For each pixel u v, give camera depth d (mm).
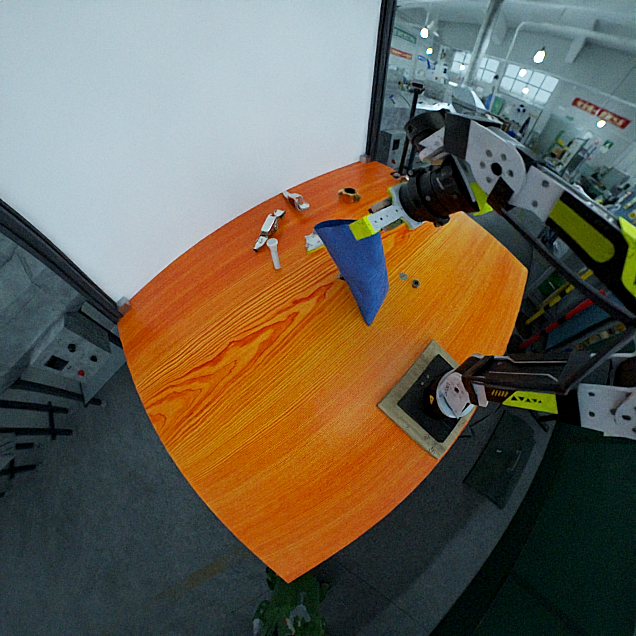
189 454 359
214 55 234
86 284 349
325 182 793
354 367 469
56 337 452
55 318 463
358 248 401
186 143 381
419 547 670
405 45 3797
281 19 229
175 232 553
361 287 454
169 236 544
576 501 252
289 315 526
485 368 262
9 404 474
